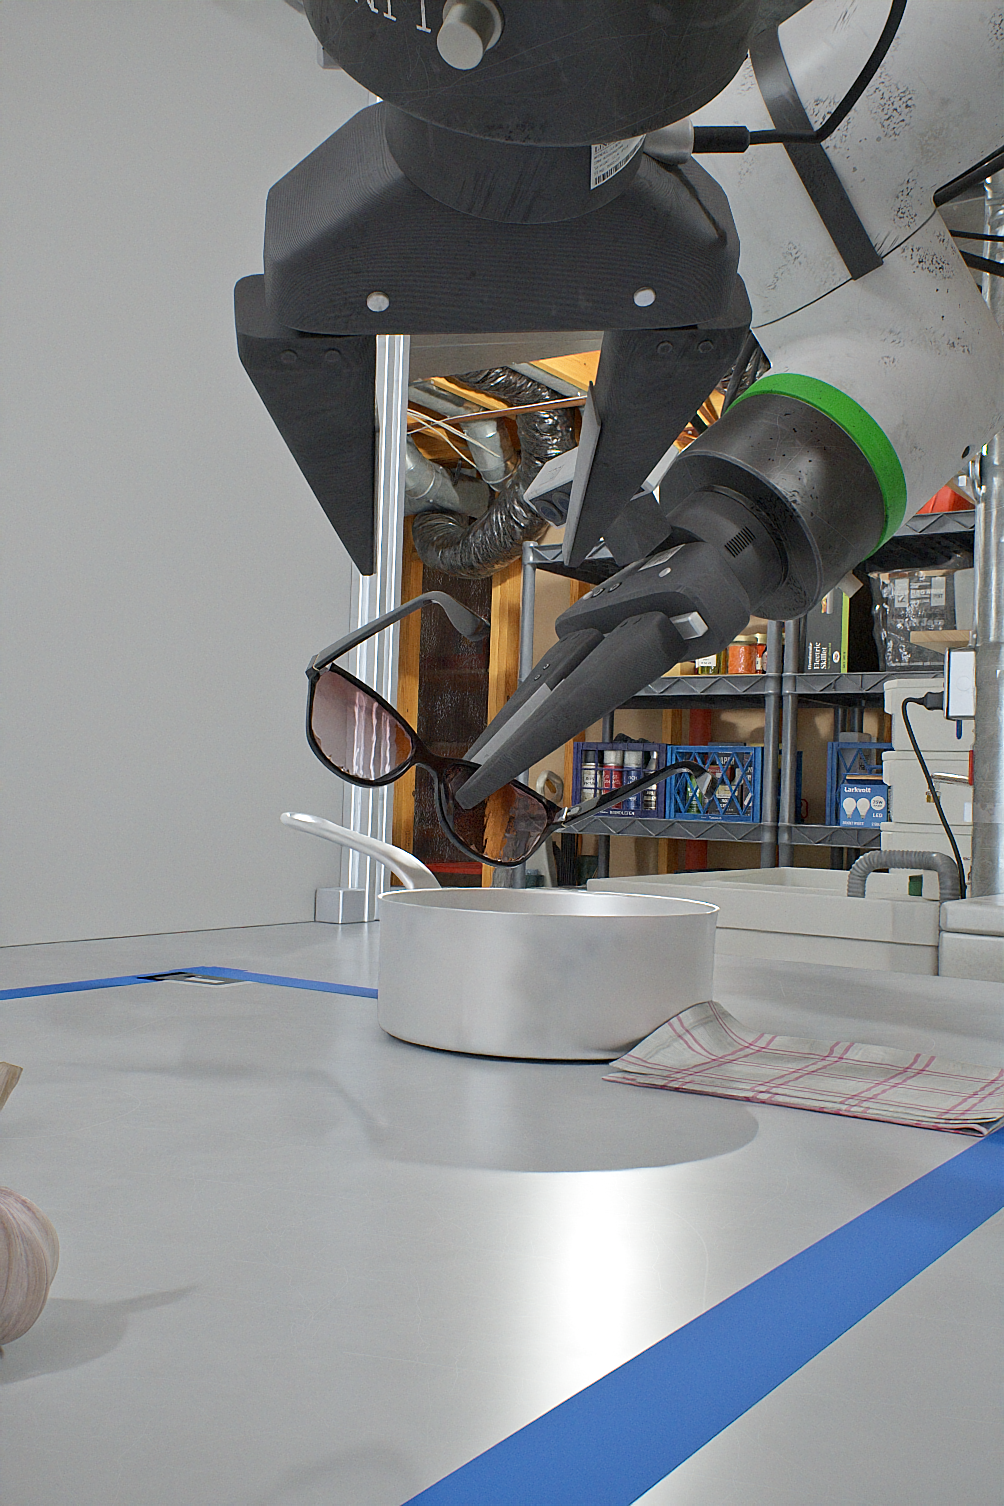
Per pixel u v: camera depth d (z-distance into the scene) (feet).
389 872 5.145
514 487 16.789
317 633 5.010
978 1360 1.229
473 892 3.089
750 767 13.994
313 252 1.157
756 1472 1.008
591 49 0.915
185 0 4.489
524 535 16.959
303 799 4.960
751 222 2.257
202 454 4.556
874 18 2.098
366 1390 1.120
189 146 4.505
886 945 7.280
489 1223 1.560
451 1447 1.029
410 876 3.050
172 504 4.454
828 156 2.173
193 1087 2.208
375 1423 1.063
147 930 4.388
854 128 2.144
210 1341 1.208
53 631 4.091
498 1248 1.476
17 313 3.986
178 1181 1.686
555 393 15.952
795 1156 1.905
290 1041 2.632
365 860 5.055
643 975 2.522
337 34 0.976
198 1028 2.742
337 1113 2.062
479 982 2.503
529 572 15.322
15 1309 1.133
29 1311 1.141
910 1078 2.408
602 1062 2.528
